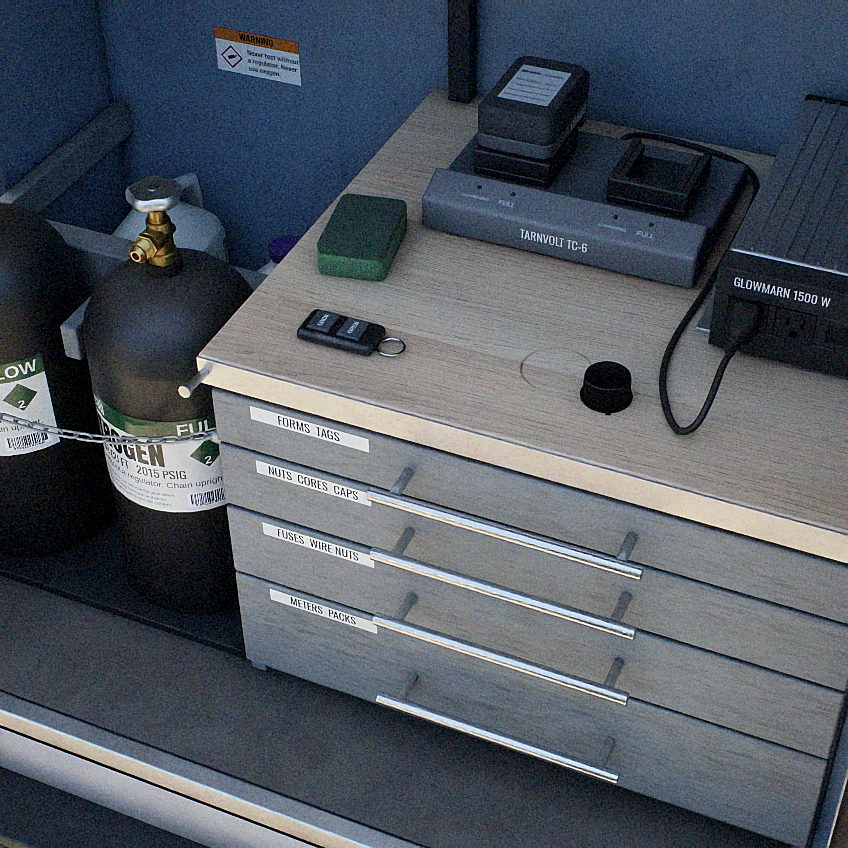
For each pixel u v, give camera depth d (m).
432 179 1.474
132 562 1.657
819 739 1.318
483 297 1.402
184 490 1.541
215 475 1.539
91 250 1.638
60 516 1.704
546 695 1.432
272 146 1.849
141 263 1.483
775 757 1.354
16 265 1.521
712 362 1.326
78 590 1.696
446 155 1.593
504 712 1.473
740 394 1.293
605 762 1.411
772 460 1.229
